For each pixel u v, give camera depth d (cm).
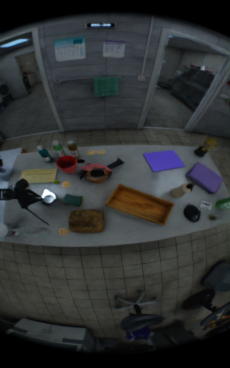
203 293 82.4
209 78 157.9
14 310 51.6
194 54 142.1
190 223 62.9
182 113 251.6
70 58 66.1
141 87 120.1
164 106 261.6
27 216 61.6
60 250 119.2
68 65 76.8
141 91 127.3
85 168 69.4
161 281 102.5
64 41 36.4
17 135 197.9
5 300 62.2
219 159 187.5
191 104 256.9
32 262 108.1
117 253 121.0
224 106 133.9
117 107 157.2
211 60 117.8
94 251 121.2
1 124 220.7
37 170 73.9
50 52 50.1
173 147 87.6
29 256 111.5
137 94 132.9
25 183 45.3
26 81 314.7
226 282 69.7
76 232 55.4
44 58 57.5
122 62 79.0
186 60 198.1
